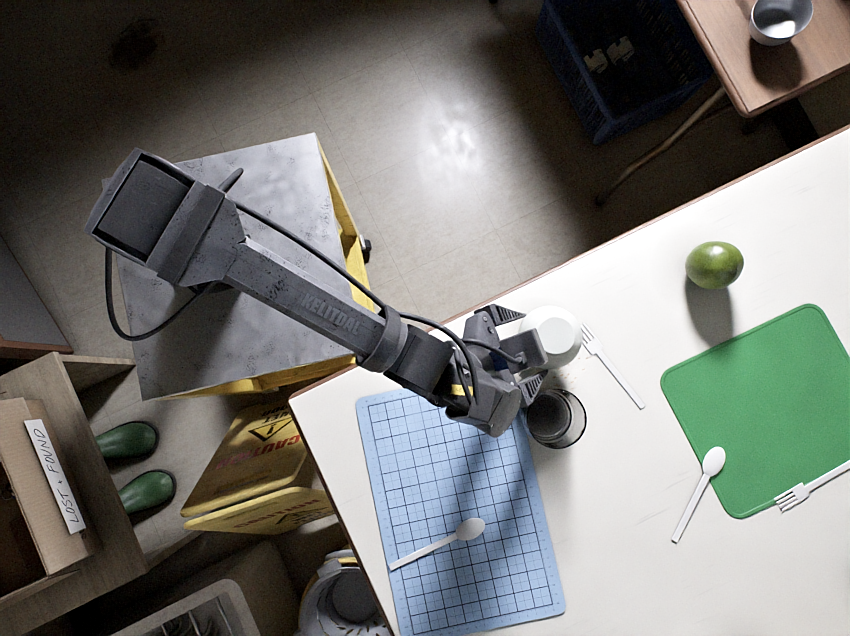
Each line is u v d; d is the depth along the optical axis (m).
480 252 1.604
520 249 1.604
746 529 0.810
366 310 0.518
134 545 1.186
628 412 0.827
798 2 0.840
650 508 0.814
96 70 1.665
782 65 0.875
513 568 0.805
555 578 0.804
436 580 0.805
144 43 1.670
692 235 0.851
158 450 1.559
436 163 1.630
